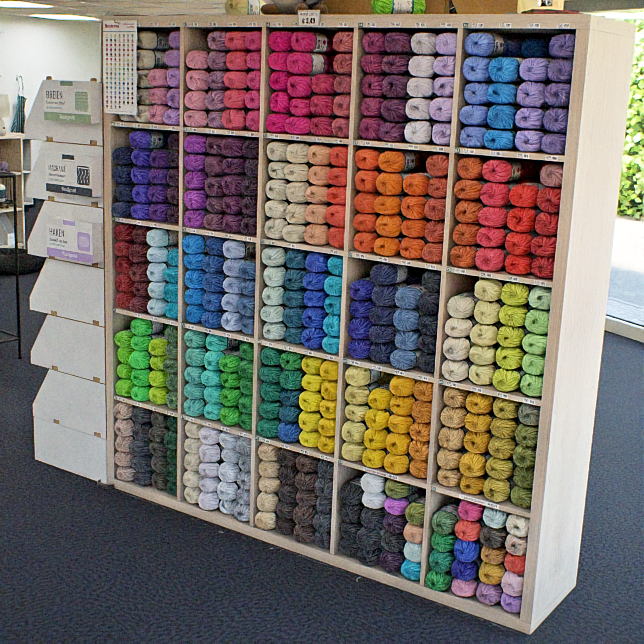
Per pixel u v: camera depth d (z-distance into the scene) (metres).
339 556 3.410
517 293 2.872
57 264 3.956
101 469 4.017
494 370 3.000
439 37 2.871
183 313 3.634
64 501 3.846
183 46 3.406
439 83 2.898
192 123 3.425
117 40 3.551
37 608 3.069
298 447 3.427
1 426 4.628
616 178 3.000
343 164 3.135
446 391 3.073
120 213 3.689
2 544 3.474
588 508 3.981
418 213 3.016
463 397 3.054
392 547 3.278
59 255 3.870
